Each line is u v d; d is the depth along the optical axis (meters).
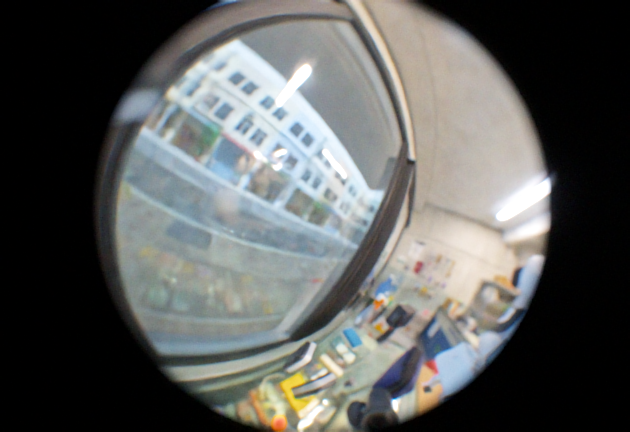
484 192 0.643
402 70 0.344
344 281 0.671
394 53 0.247
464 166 0.749
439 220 1.766
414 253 1.918
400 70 0.353
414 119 0.692
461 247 1.190
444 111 0.493
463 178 0.879
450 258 1.296
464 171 0.795
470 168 0.680
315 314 0.634
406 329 1.081
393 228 0.664
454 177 1.018
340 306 0.625
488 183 0.518
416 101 0.517
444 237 1.559
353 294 0.623
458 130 0.516
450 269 1.203
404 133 0.704
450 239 1.441
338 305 0.637
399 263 2.053
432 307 1.087
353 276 0.691
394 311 0.292
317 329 0.603
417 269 1.718
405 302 1.429
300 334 0.625
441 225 1.697
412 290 1.529
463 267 1.002
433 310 1.036
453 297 0.883
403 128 0.668
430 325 0.837
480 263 0.728
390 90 0.435
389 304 1.170
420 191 1.600
